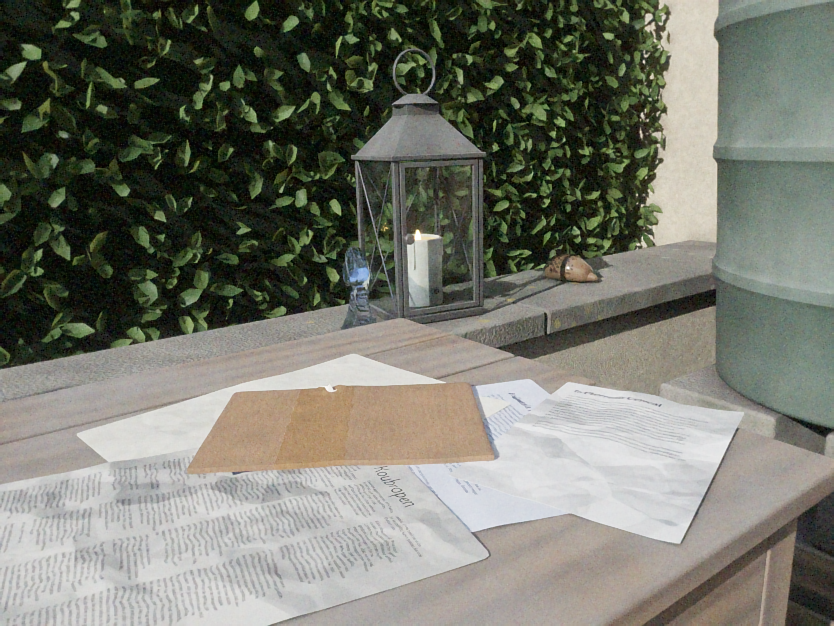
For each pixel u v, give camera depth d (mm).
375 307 1100
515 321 1064
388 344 749
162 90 1084
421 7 1342
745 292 1031
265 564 362
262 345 958
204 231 1165
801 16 865
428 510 409
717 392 1115
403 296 1018
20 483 459
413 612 324
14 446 519
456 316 1065
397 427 520
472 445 488
